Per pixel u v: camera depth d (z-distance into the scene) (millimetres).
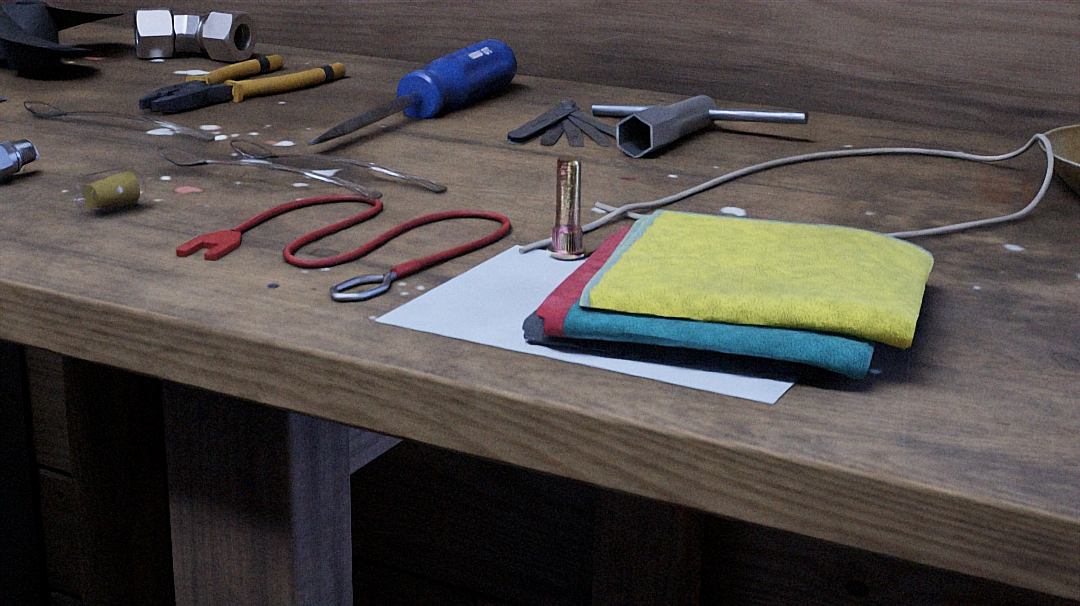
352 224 807
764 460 562
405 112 1048
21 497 1576
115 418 1431
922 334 675
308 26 1283
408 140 986
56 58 1185
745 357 626
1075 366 642
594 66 1174
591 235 802
